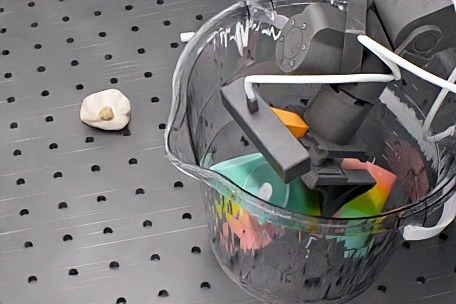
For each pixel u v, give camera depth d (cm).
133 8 124.3
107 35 121.3
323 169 75.9
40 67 119.3
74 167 106.4
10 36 124.3
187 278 93.5
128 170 104.8
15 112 114.1
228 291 91.6
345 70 71.0
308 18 70.6
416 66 69.5
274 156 71.9
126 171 104.7
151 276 94.4
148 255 96.3
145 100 111.9
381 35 71.3
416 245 91.2
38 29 124.3
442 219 71.7
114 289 94.1
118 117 106.8
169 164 104.4
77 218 101.2
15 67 119.8
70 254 98.0
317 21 69.5
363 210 86.0
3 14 127.8
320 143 76.3
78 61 118.7
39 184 105.5
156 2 124.4
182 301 91.8
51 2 127.9
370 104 74.8
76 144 108.8
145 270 95.1
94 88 114.8
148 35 120.0
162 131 108.0
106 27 122.4
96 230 99.7
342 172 77.2
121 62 117.2
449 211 72.6
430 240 91.3
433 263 89.3
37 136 110.7
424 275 88.6
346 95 74.5
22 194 104.8
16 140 110.8
